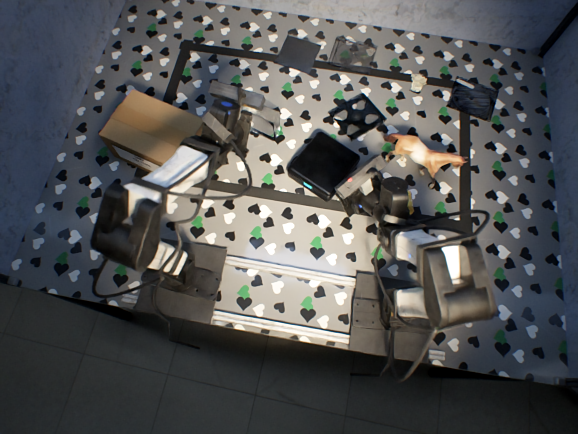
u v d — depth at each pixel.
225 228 1.103
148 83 1.275
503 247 1.093
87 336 1.811
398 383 1.757
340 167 1.119
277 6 1.373
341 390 1.744
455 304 0.607
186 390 1.736
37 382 1.737
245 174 1.163
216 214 1.117
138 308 0.996
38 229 1.094
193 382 1.748
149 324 1.834
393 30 1.370
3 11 0.886
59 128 1.165
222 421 1.694
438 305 0.611
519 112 1.255
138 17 1.377
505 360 0.987
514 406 1.727
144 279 1.012
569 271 1.040
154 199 0.637
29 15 0.967
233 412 1.707
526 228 1.114
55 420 1.684
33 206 1.109
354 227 1.109
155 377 1.753
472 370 0.978
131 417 1.694
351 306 1.031
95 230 0.638
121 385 1.739
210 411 1.707
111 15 1.331
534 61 1.332
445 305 0.606
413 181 1.162
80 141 1.196
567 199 1.097
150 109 1.097
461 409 1.721
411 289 0.811
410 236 0.766
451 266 0.661
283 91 1.270
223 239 1.091
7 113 0.954
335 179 1.106
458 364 0.983
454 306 0.606
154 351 1.792
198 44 1.335
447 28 1.332
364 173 0.889
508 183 1.164
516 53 1.343
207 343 1.808
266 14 1.388
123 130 1.072
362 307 0.994
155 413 1.701
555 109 1.223
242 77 1.288
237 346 1.805
